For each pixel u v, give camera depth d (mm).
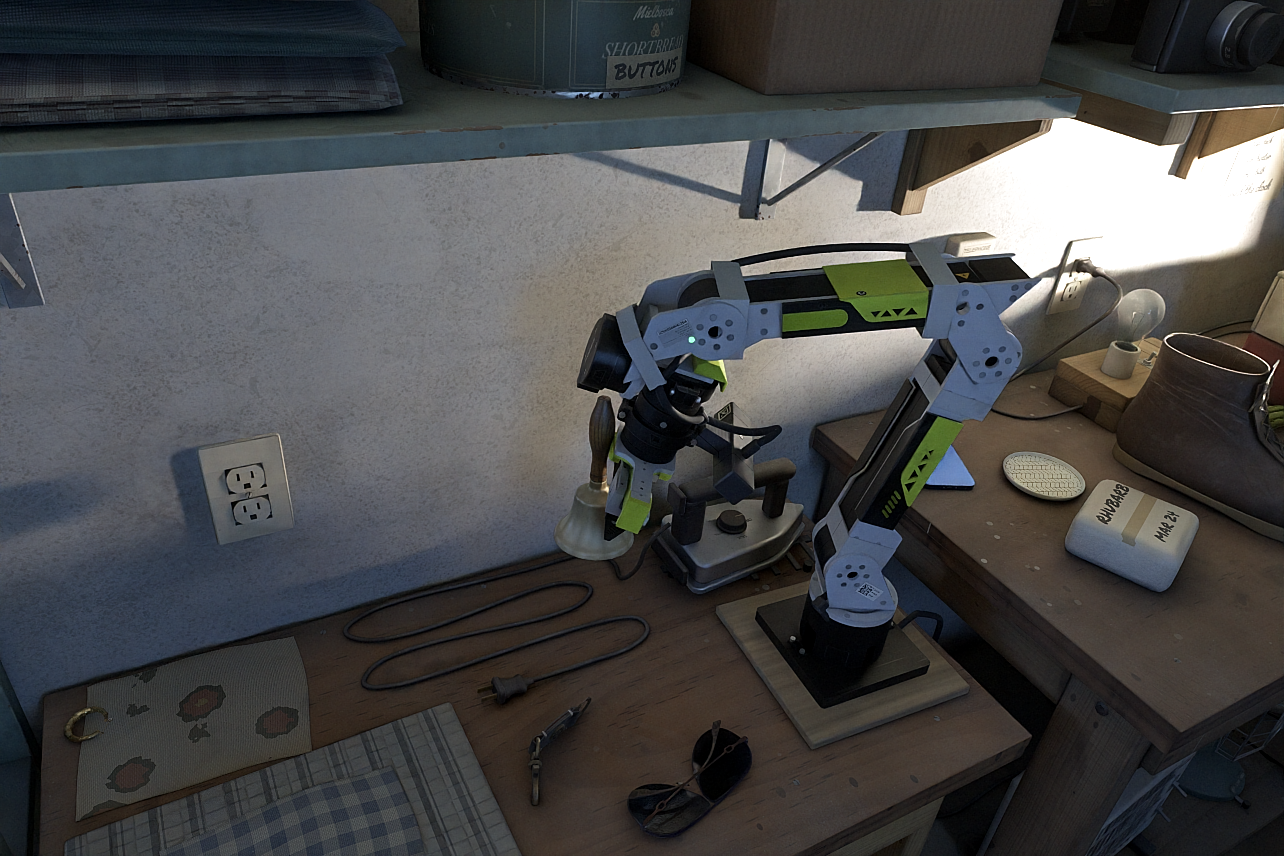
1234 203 1455
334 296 824
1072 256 1316
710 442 831
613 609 1045
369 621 1001
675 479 1167
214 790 800
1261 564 1048
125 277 732
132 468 817
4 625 837
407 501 982
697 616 1046
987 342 765
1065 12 860
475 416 967
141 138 442
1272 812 1537
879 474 857
